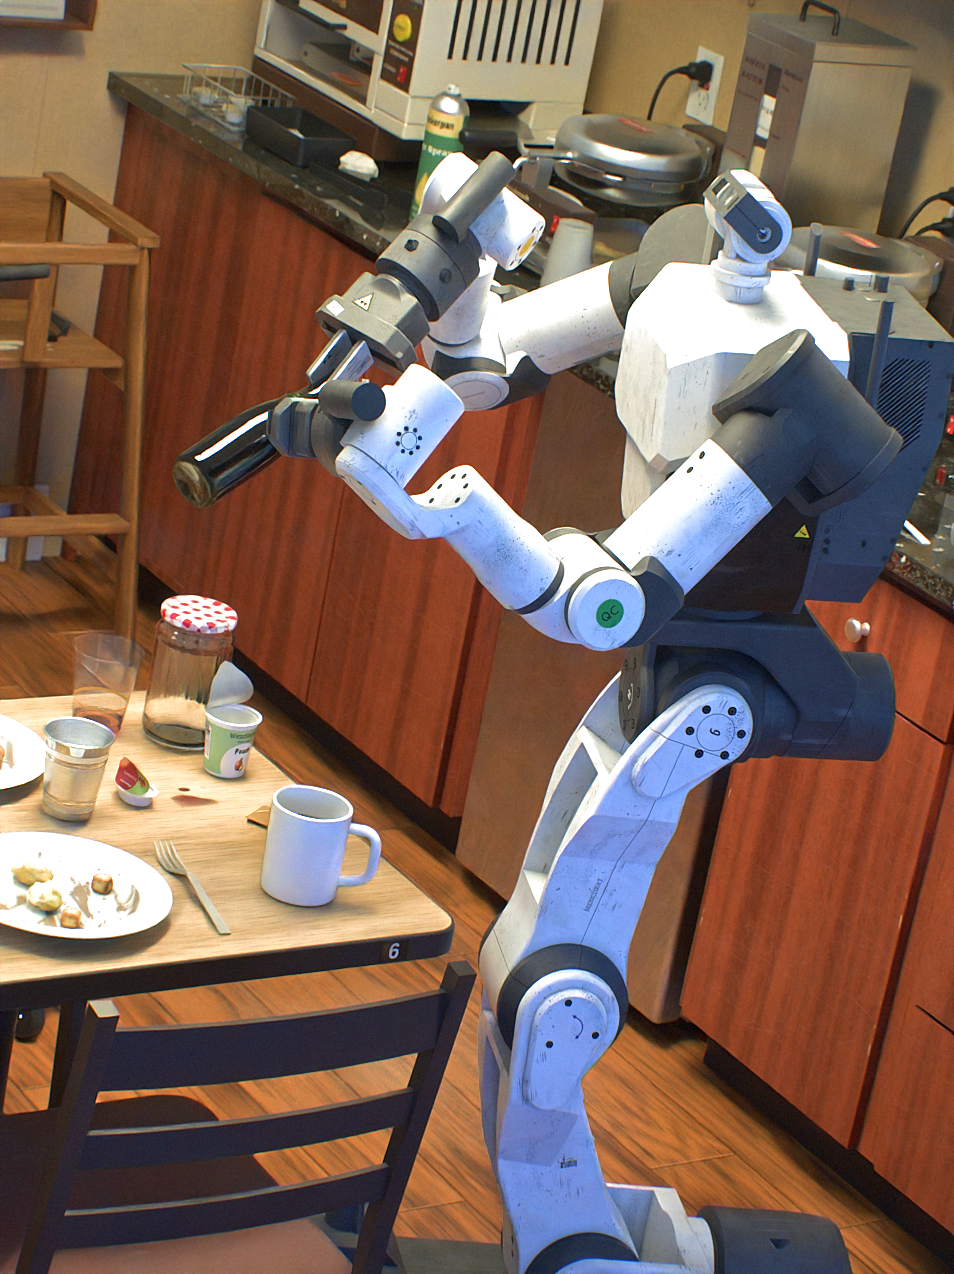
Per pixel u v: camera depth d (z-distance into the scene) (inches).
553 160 217.18
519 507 213.21
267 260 232.86
